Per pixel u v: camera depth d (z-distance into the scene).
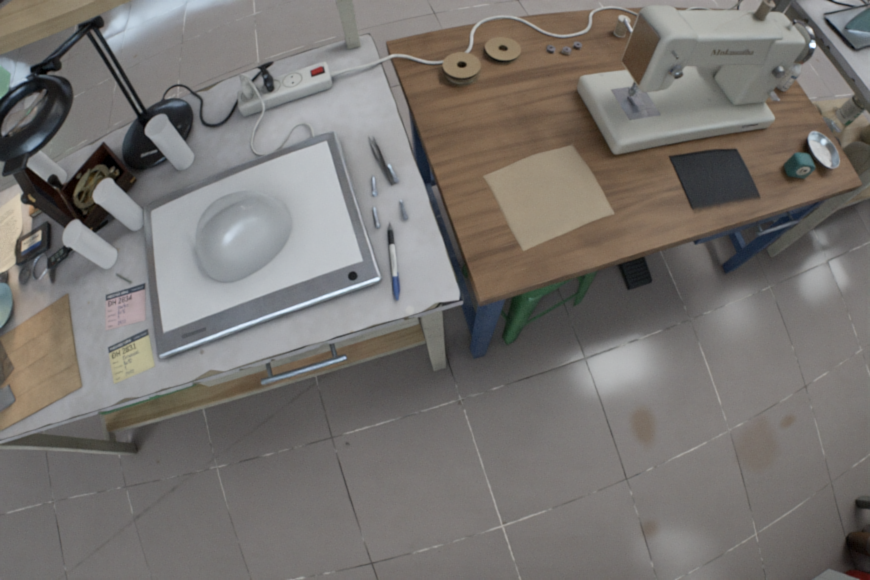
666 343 1.595
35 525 1.364
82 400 0.745
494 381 1.561
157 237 0.815
